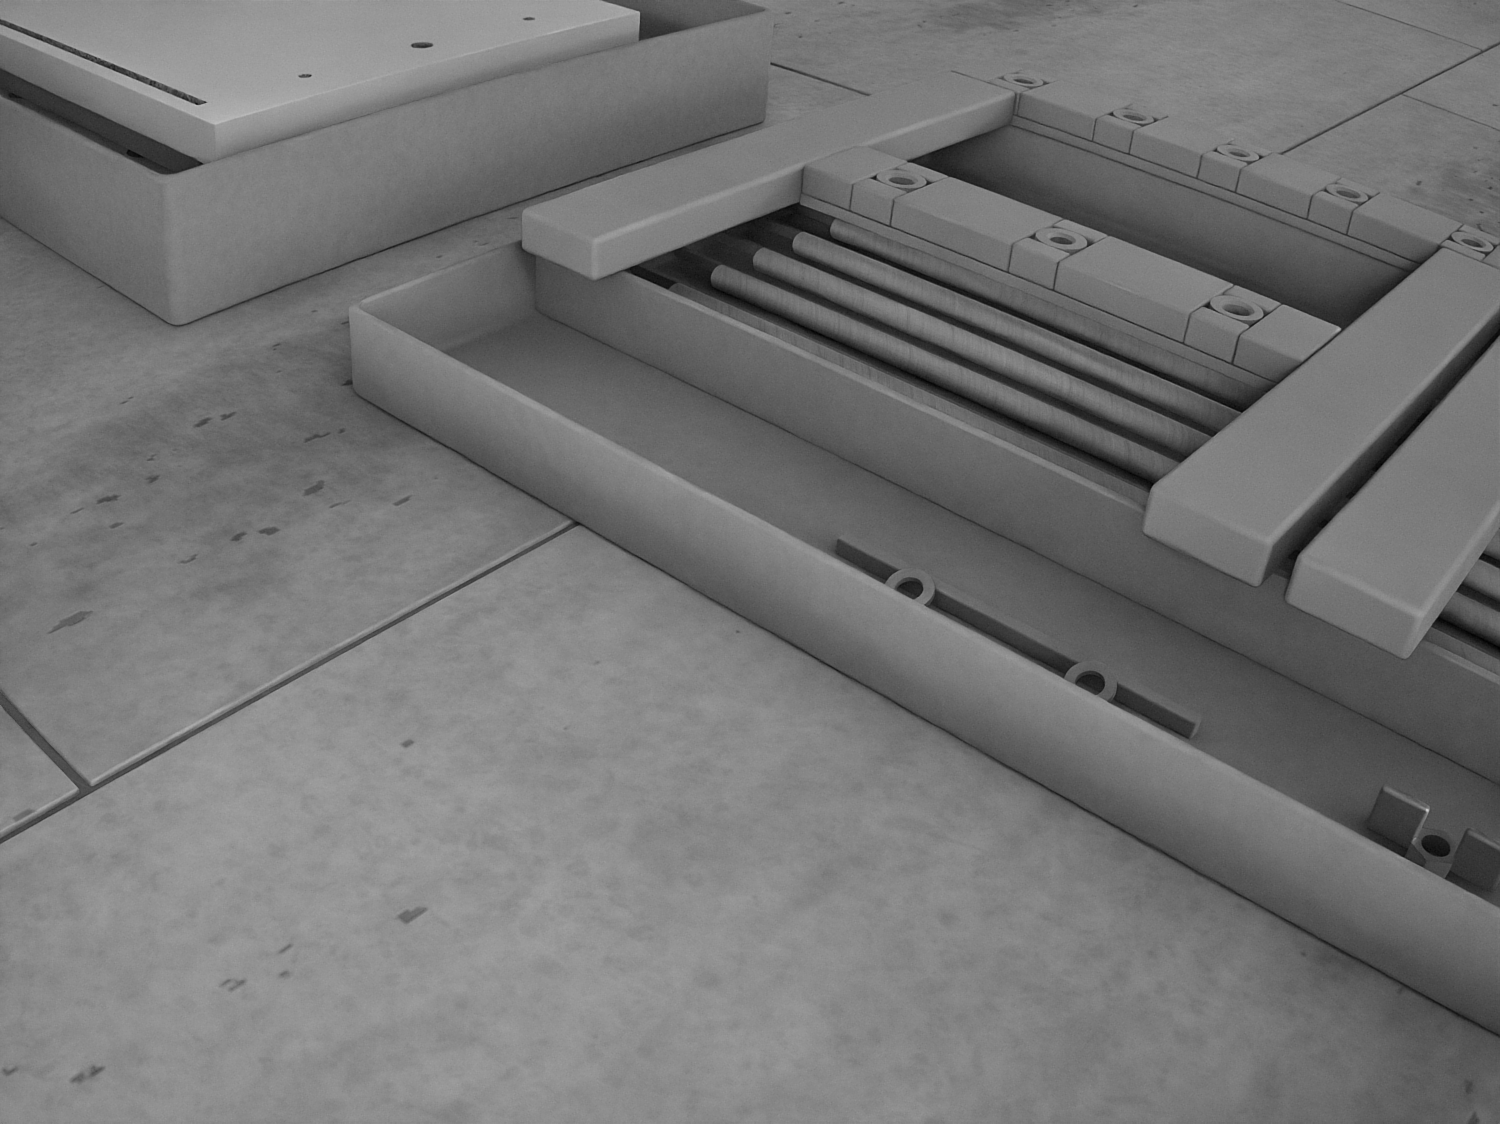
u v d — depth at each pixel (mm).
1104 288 452
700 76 616
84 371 444
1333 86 814
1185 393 461
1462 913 271
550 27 575
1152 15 895
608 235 447
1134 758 310
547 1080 258
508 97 540
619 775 323
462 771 320
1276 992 285
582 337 477
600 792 319
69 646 340
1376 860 280
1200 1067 269
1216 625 371
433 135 520
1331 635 351
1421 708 342
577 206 462
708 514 364
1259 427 384
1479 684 329
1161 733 304
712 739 335
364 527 390
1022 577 390
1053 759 324
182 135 486
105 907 278
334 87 504
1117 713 309
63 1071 245
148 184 448
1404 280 477
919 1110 259
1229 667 365
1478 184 704
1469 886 307
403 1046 260
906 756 336
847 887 302
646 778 323
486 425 406
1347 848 284
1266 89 789
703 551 370
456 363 406
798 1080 263
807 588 352
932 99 576
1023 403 448
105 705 325
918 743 339
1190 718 340
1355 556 338
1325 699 358
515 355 464
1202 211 563
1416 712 343
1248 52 850
